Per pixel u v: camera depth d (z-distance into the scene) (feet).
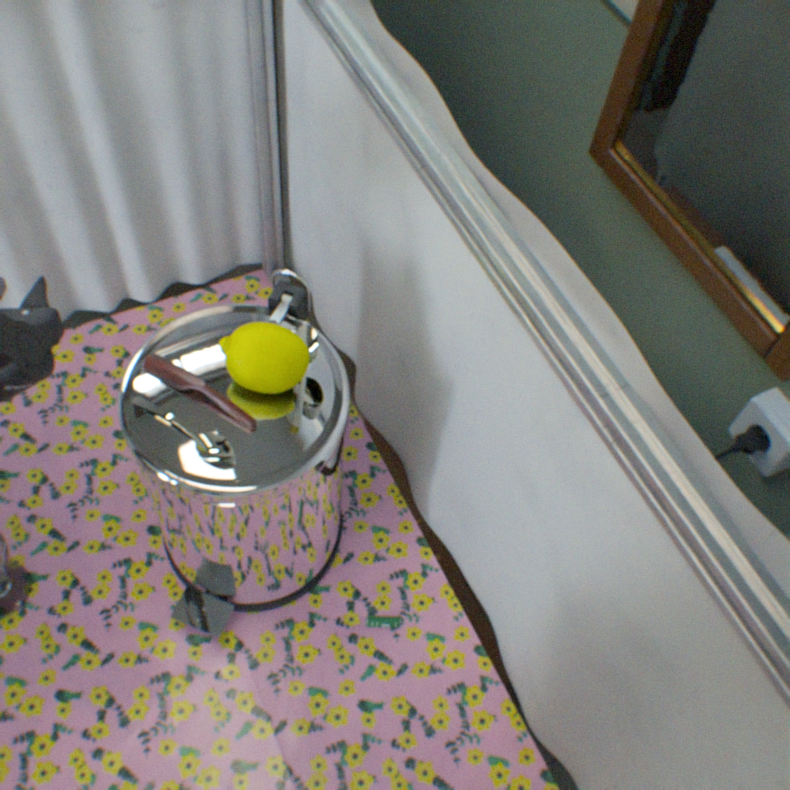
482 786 3.526
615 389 2.065
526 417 2.866
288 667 3.741
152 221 4.436
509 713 3.694
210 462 2.948
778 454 3.540
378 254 3.538
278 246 4.748
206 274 4.865
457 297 2.923
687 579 2.237
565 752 3.504
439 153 2.509
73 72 3.588
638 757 2.916
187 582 3.869
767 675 1.782
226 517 3.077
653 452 1.988
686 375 4.145
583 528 2.687
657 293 4.145
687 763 2.580
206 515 3.081
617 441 2.044
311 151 3.843
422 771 3.543
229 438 2.989
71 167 3.932
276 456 2.979
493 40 4.754
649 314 4.258
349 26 2.807
